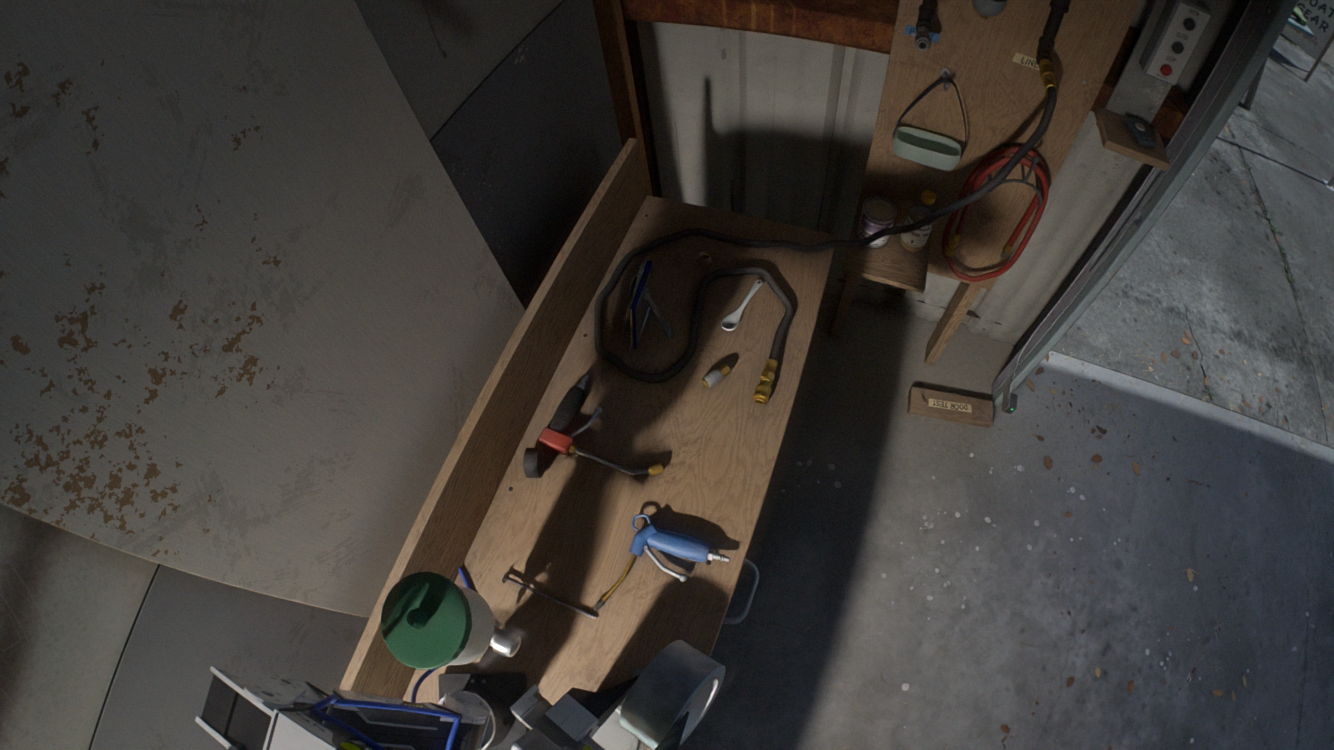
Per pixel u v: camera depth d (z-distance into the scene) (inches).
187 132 14.38
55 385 11.77
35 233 10.29
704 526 33.32
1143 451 62.97
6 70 7.93
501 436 34.61
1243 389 64.04
